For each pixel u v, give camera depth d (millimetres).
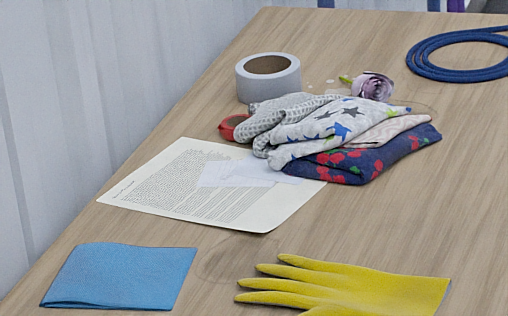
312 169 2079
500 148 2117
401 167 2095
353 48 2490
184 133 2261
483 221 1939
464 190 2018
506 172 2052
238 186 2085
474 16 2562
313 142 2081
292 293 1795
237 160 2158
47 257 1965
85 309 1841
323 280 1822
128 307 1826
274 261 1900
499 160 2085
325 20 2614
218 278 1876
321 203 2024
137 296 1846
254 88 2305
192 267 1906
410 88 2327
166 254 1934
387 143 2087
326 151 2077
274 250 1924
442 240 1906
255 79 2297
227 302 1824
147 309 1823
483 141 2141
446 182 2043
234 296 1834
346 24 2588
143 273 1895
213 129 2264
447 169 2076
